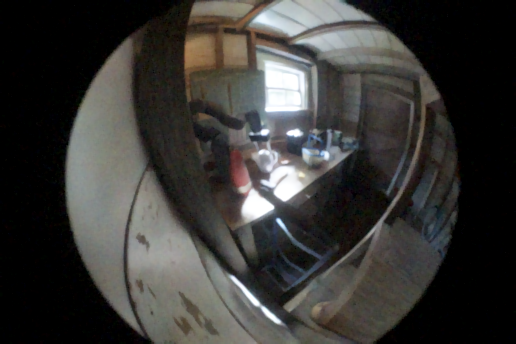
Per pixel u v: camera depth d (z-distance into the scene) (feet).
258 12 0.711
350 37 1.135
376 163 6.178
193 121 2.044
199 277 0.417
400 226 0.582
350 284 0.482
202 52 1.648
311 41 2.178
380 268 0.401
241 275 2.069
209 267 0.682
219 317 0.245
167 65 0.305
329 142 3.328
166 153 0.564
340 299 0.404
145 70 0.231
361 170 7.404
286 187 2.535
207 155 3.273
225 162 2.528
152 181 0.449
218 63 1.954
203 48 1.577
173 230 0.476
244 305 0.670
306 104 4.593
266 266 3.322
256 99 2.988
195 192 0.795
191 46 1.356
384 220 0.745
